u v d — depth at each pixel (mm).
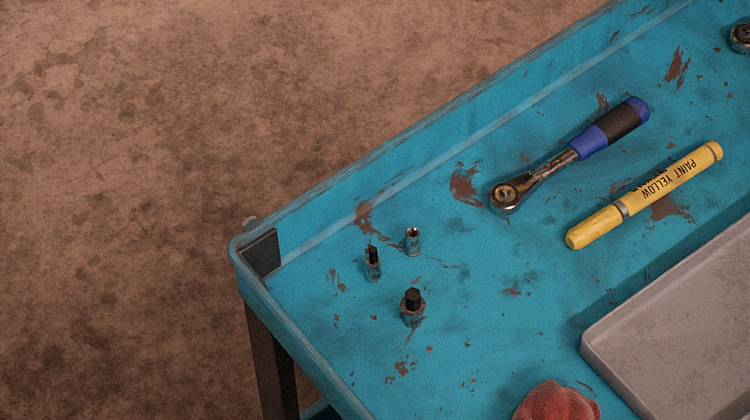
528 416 1021
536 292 1111
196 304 2077
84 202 2168
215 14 2350
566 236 1123
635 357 1077
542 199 1154
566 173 1166
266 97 2263
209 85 2277
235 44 2318
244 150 2213
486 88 1147
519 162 1172
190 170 2195
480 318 1100
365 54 2305
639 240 1133
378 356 1084
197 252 2121
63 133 2233
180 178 2188
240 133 2229
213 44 2319
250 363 2027
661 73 1217
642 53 1228
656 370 1072
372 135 2224
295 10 2352
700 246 1130
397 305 1106
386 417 1059
